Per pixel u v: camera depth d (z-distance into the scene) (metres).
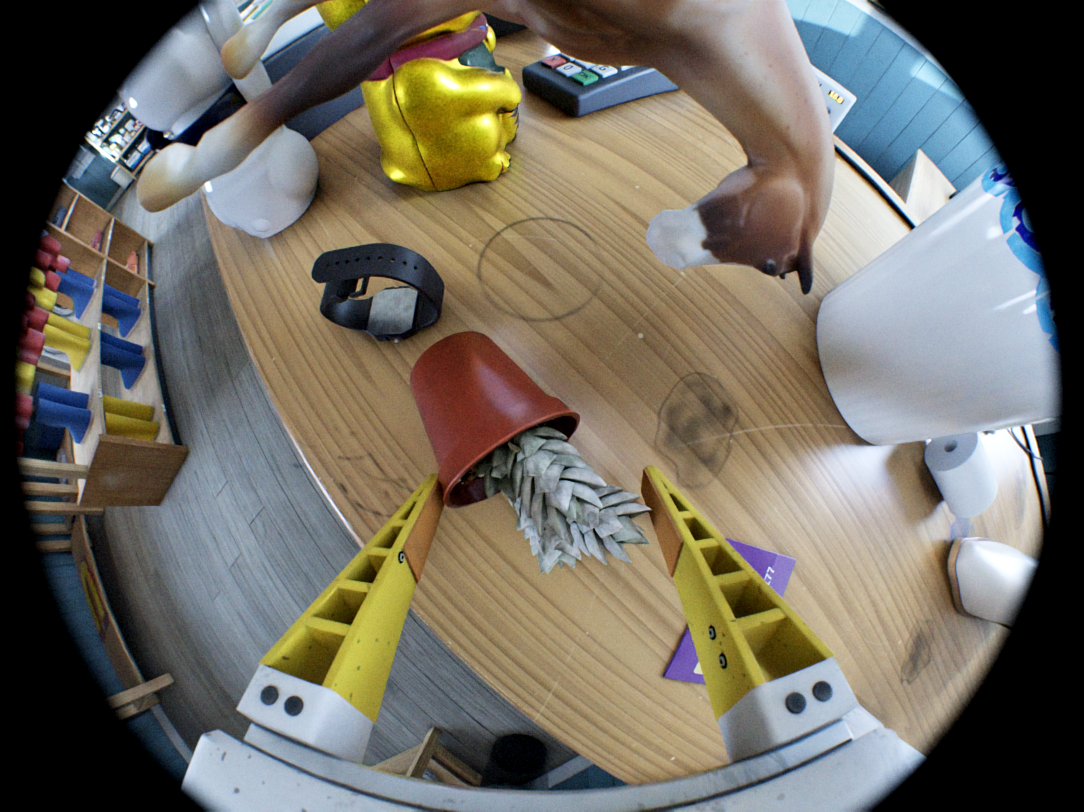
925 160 0.499
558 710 0.137
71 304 0.812
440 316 0.165
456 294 0.183
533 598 0.151
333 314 0.164
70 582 0.704
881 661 0.121
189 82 0.071
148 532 1.066
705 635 0.063
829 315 0.157
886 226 0.186
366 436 0.170
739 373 0.167
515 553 0.156
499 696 0.916
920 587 0.129
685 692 0.135
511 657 0.145
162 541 1.055
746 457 0.159
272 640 0.962
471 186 0.200
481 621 0.149
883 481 0.149
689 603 0.075
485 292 0.182
